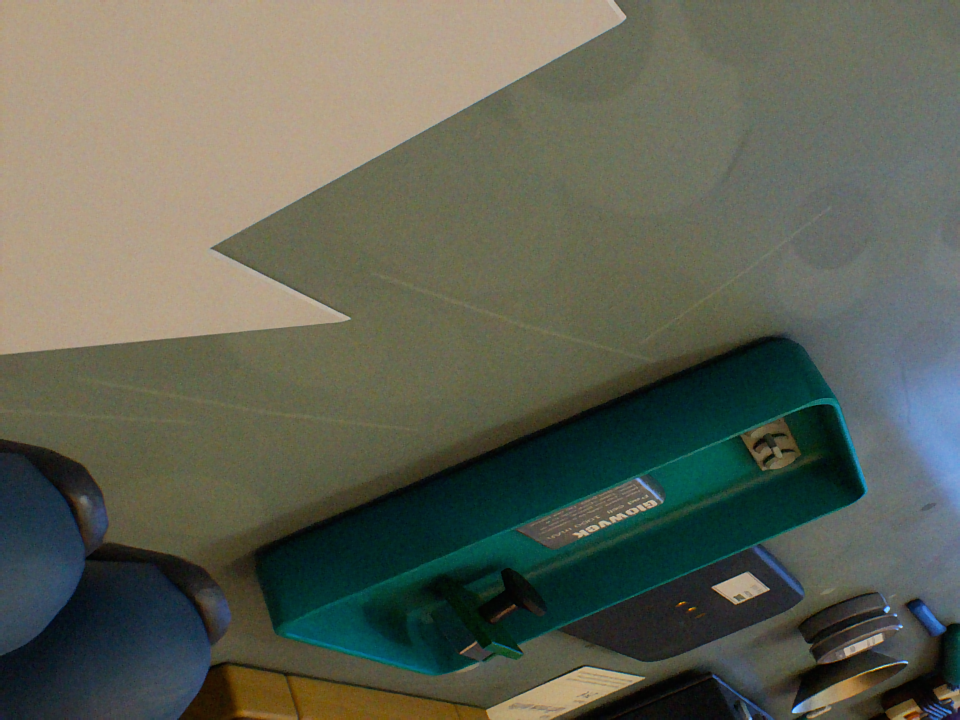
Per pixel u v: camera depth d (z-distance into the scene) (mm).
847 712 949
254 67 147
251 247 178
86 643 69
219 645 314
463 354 229
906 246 260
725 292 247
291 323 197
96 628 70
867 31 188
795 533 429
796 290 258
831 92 199
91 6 130
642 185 202
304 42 146
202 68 144
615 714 561
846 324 284
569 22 160
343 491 261
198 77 145
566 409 267
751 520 348
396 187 178
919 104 212
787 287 256
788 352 270
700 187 209
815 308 270
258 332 197
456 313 215
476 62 160
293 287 190
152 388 200
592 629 407
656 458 263
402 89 159
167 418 210
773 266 245
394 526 266
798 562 468
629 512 306
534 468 267
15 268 161
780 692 734
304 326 201
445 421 250
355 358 216
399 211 184
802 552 456
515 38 159
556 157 186
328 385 220
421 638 344
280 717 335
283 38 144
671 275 232
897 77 202
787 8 176
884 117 212
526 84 169
